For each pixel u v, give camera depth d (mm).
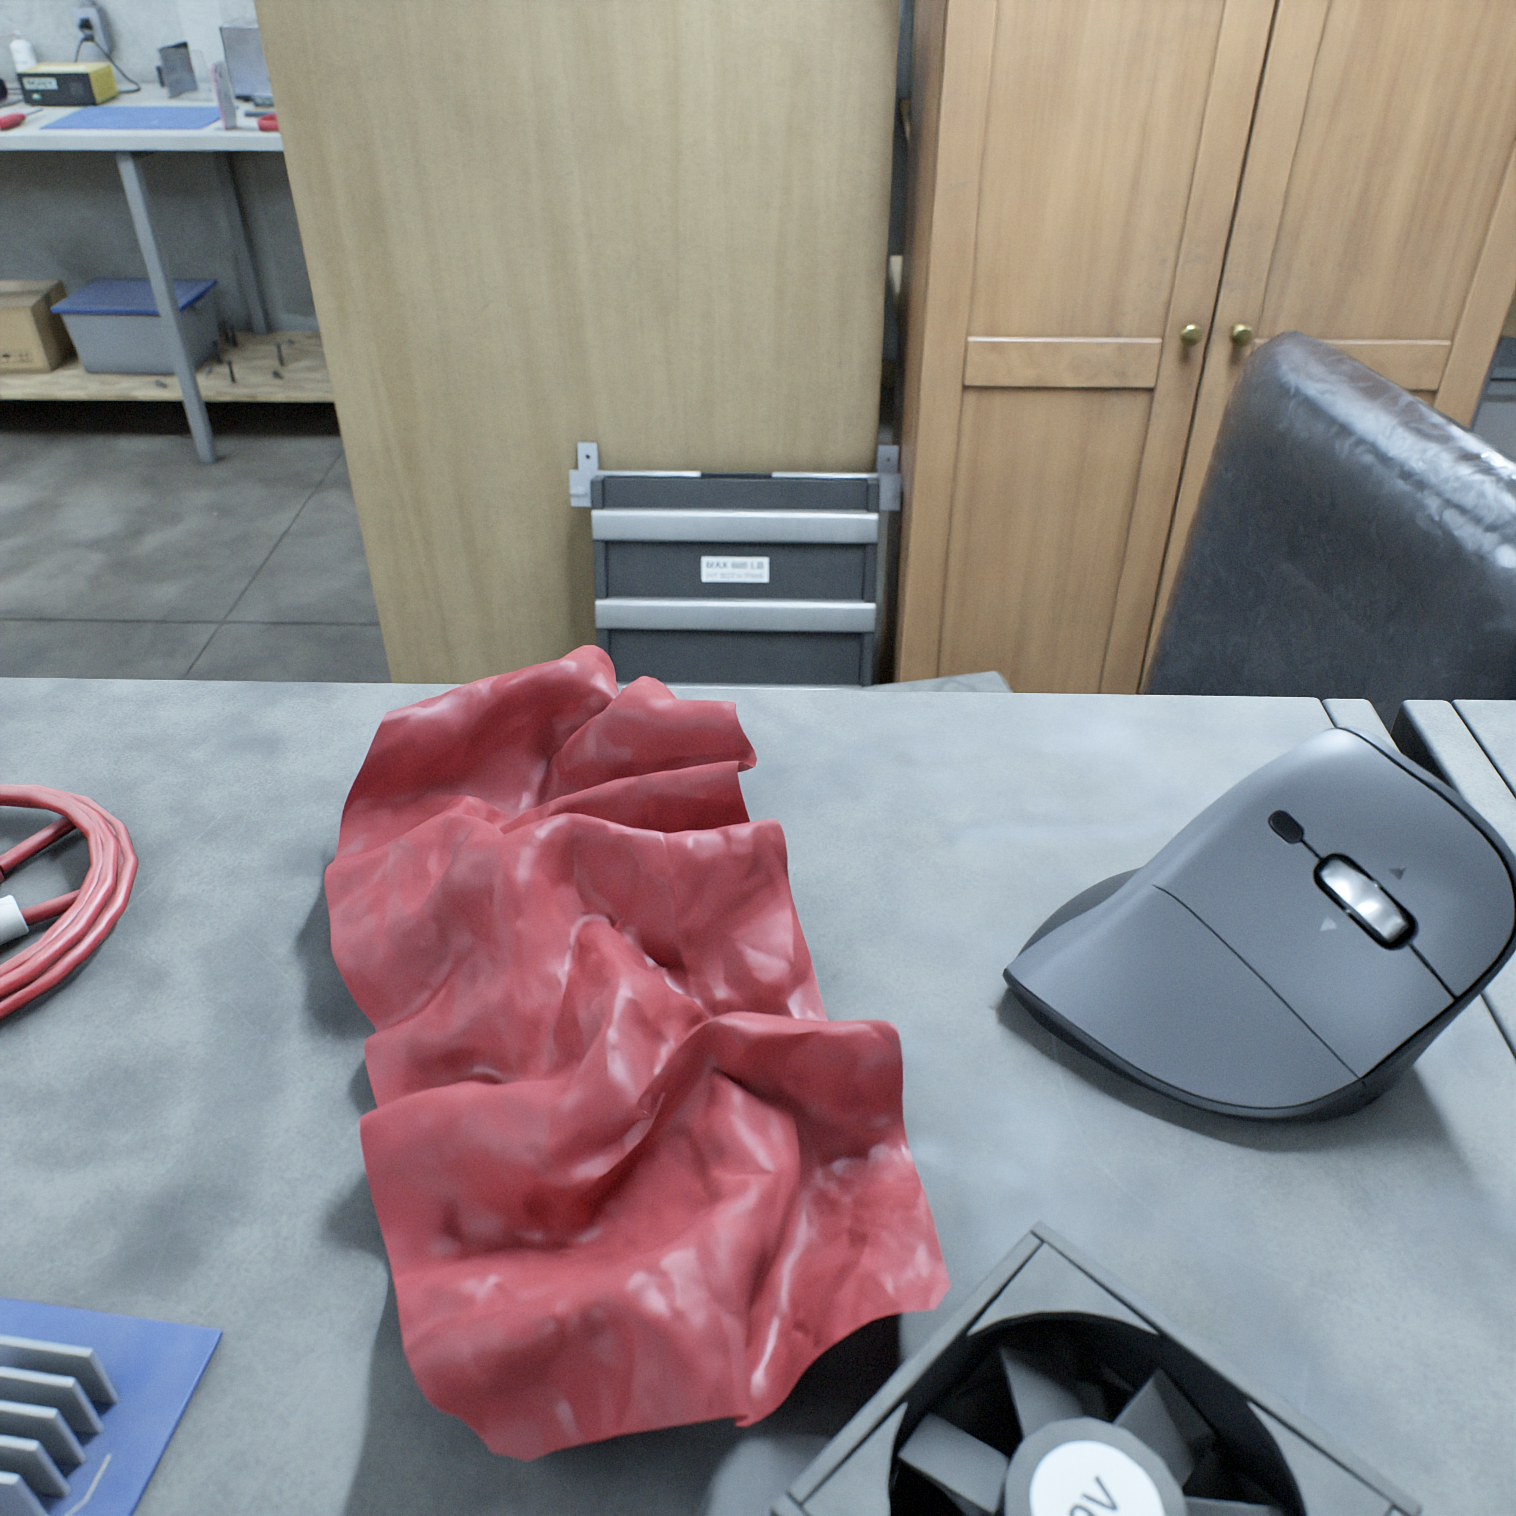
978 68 1629
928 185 1780
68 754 445
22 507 3643
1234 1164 312
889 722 458
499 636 2445
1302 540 1299
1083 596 2076
